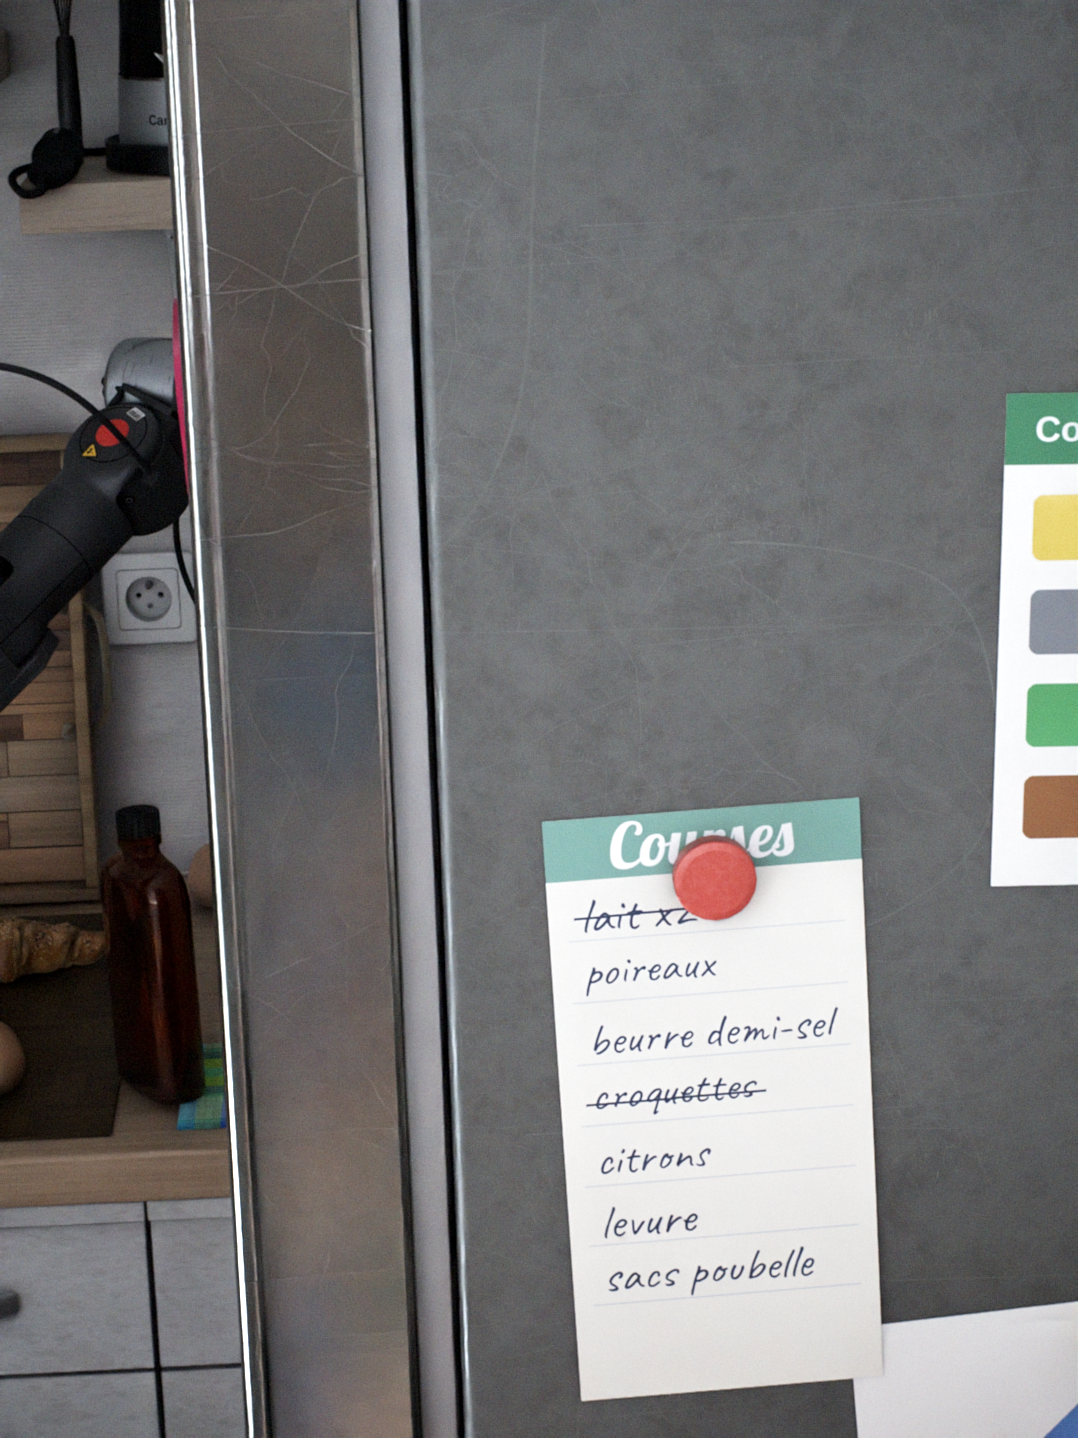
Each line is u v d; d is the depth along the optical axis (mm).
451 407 967
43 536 2227
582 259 957
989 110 952
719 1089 1026
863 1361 1053
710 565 983
